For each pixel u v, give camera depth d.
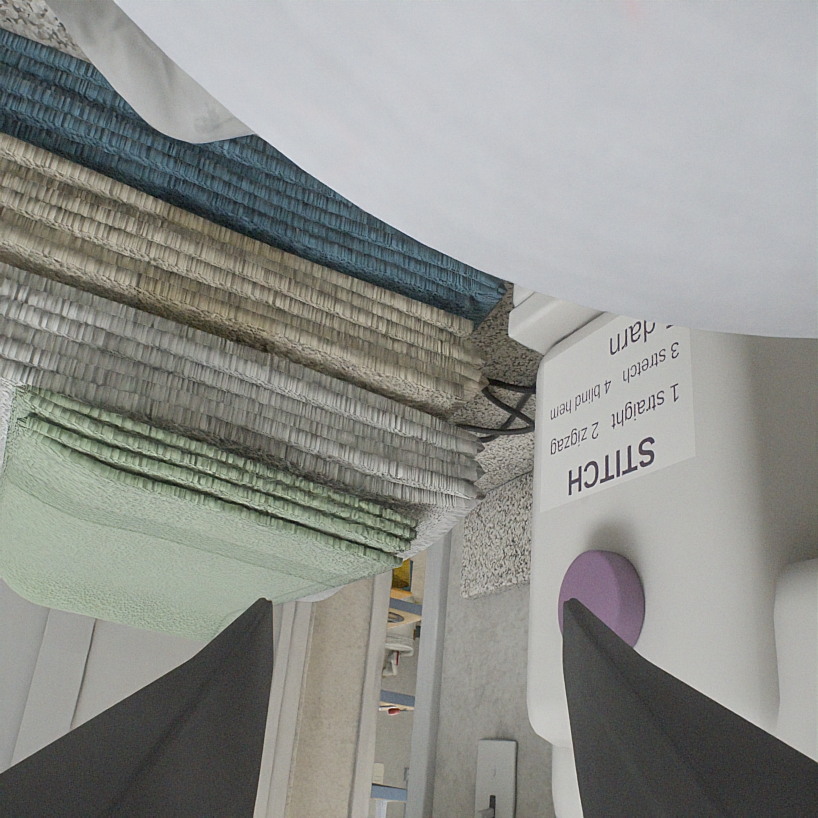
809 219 0.054
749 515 0.254
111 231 0.343
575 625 0.125
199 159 0.378
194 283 0.361
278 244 0.393
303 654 1.691
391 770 6.749
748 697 0.233
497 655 0.772
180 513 0.349
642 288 0.063
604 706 0.109
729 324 0.066
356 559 0.385
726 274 0.060
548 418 0.360
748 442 0.264
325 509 0.353
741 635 0.240
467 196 0.056
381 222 0.415
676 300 0.064
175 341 0.343
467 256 0.062
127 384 0.330
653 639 0.268
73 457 0.301
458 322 0.417
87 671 1.430
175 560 0.443
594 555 0.288
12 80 0.344
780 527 0.258
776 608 0.244
